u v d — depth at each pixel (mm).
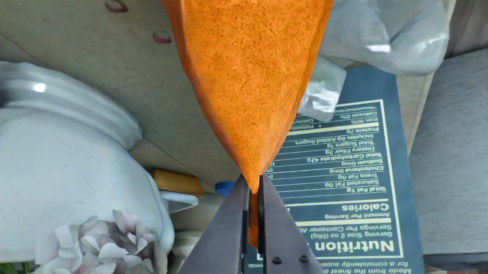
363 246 288
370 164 308
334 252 293
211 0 142
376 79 332
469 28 1631
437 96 1775
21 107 339
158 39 307
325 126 331
